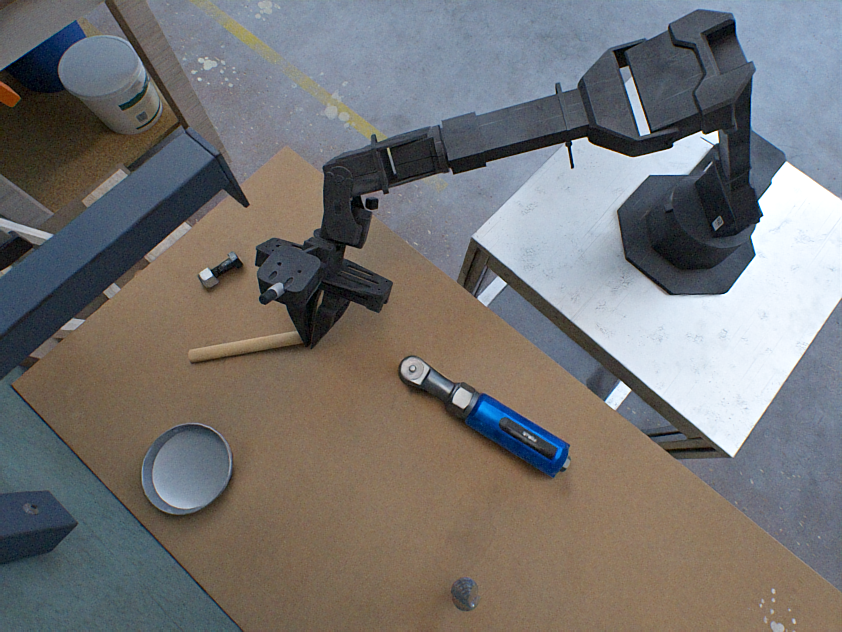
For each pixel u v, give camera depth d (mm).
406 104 1781
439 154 468
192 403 590
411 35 1881
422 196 1667
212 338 615
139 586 451
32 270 235
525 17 1936
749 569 563
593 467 589
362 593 537
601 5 1976
